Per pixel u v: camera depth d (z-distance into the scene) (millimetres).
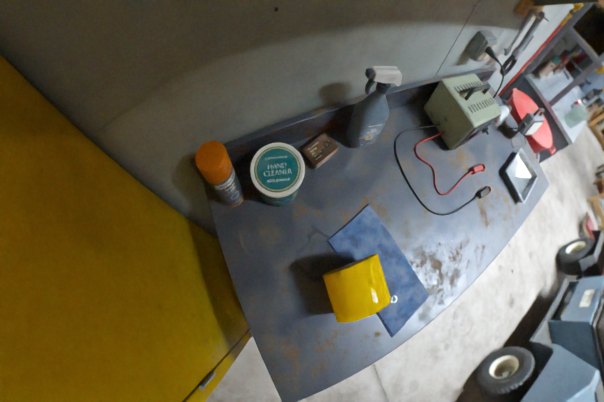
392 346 463
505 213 580
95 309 205
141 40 239
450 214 581
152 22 226
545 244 1386
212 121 462
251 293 513
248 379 1138
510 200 598
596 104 697
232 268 532
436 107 631
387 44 452
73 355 139
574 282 914
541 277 1276
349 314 396
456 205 591
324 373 445
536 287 1249
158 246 475
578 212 1500
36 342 104
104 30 194
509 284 1288
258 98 466
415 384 1093
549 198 1566
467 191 607
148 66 280
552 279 1255
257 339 475
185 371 343
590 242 975
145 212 464
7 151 124
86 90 242
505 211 583
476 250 541
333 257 545
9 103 127
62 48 172
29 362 88
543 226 1454
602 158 1885
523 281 1283
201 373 395
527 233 1436
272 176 511
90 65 218
